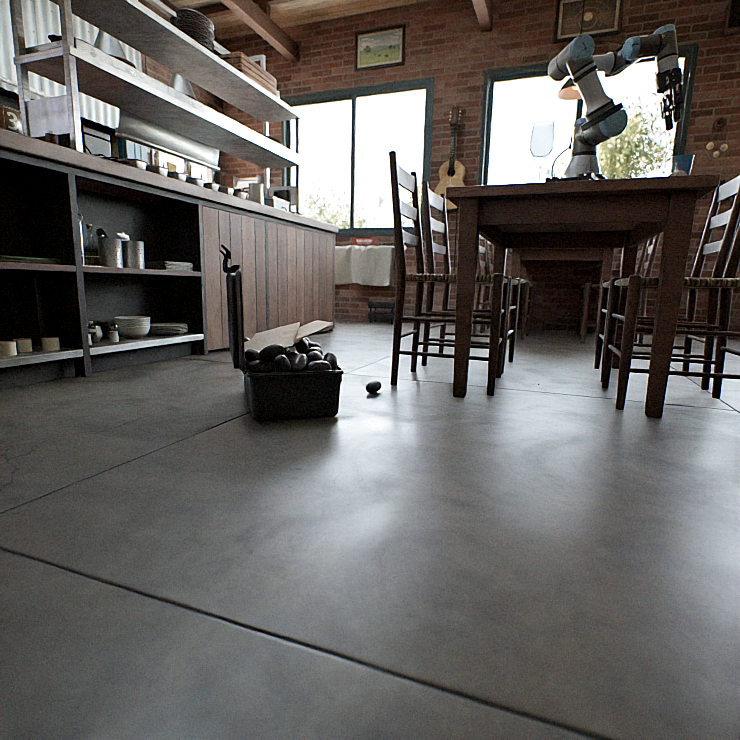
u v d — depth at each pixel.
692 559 0.746
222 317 2.792
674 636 0.578
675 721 0.464
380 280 5.275
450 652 0.544
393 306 5.077
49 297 2.014
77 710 0.460
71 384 1.863
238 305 1.332
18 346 1.844
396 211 1.862
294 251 3.489
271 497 0.926
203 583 0.658
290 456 1.147
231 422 1.411
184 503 0.891
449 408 1.633
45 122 1.920
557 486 1.010
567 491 0.986
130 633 0.561
